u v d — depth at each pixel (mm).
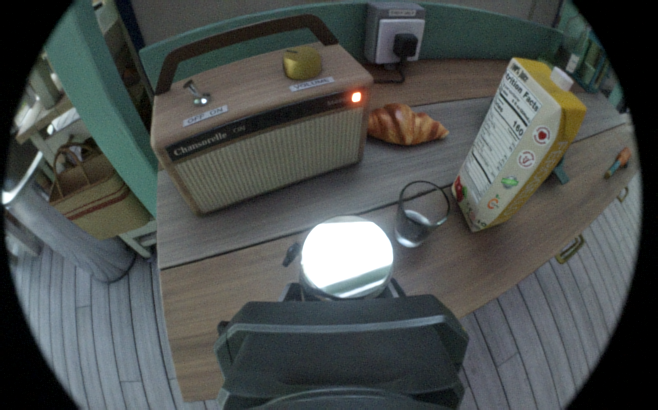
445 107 422
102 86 366
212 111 220
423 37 459
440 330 107
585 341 853
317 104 244
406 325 108
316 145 287
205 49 228
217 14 524
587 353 811
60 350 843
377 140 377
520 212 314
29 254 1128
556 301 1010
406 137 348
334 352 96
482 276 272
